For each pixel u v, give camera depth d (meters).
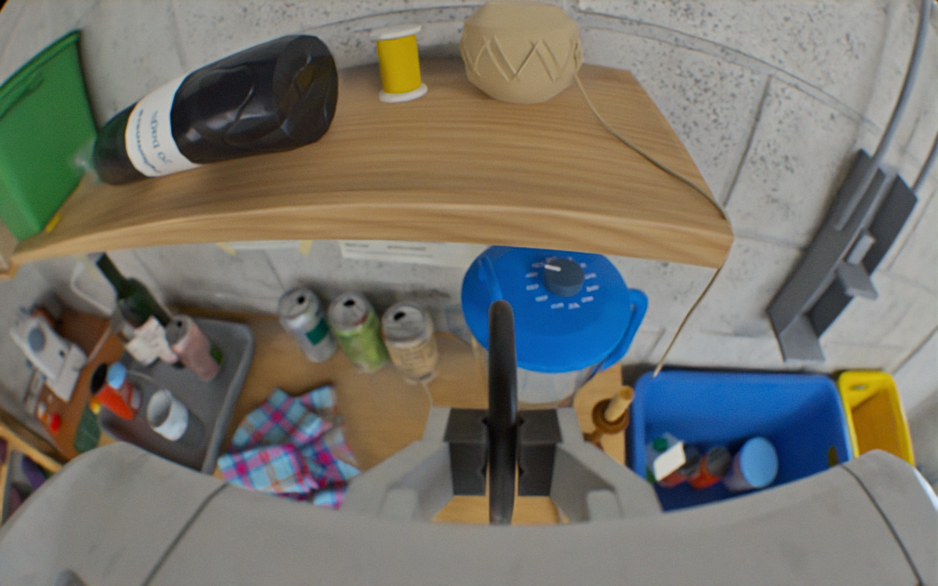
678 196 0.133
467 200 0.130
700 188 0.130
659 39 0.222
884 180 0.184
